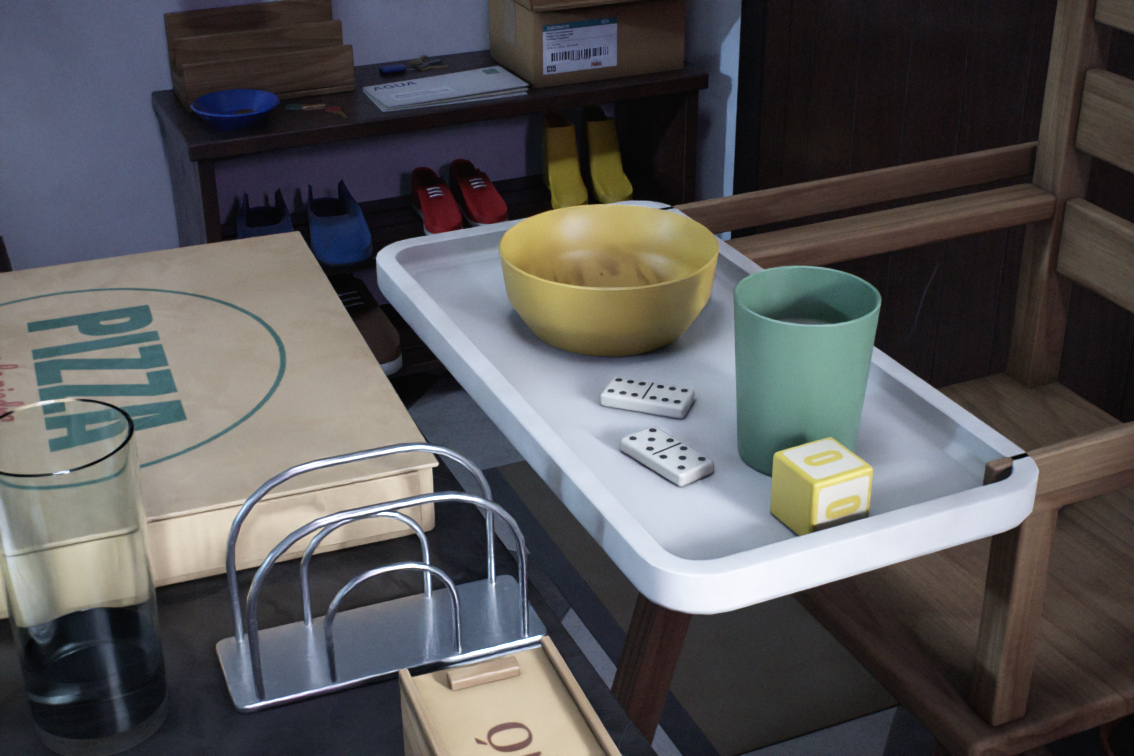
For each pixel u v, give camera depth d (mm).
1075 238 1173
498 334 943
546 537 2169
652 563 699
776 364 760
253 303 986
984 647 877
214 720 700
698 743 1791
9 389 886
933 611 985
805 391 763
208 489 790
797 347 751
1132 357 1748
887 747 1791
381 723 698
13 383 893
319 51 2304
